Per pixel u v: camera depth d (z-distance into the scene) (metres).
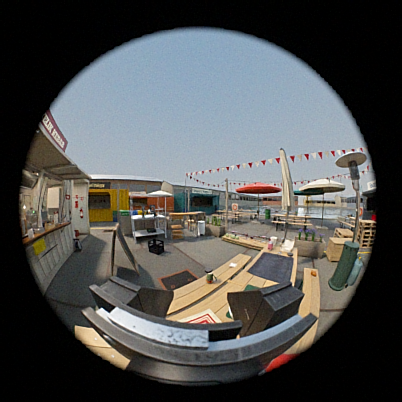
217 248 2.949
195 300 0.699
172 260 2.220
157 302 0.057
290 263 0.648
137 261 1.948
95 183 5.299
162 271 1.739
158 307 0.056
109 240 2.790
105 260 1.591
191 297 0.738
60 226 0.737
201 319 0.317
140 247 2.742
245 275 0.682
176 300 0.684
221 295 0.501
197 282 0.974
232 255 2.437
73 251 1.235
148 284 1.289
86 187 2.680
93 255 1.571
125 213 3.663
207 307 0.407
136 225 3.979
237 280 0.637
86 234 2.664
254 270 0.722
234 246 3.014
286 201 1.376
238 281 0.623
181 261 2.202
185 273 1.740
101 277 1.026
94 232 3.195
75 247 1.331
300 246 1.633
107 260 1.623
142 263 1.909
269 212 7.898
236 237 3.228
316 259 1.142
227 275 1.076
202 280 1.010
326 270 0.632
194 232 4.772
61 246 0.749
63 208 1.042
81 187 2.495
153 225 4.476
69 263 0.774
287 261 0.707
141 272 1.580
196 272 1.786
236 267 1.231
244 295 0.057
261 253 1.016
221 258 2.328
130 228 3.809
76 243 1.398
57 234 0.689
